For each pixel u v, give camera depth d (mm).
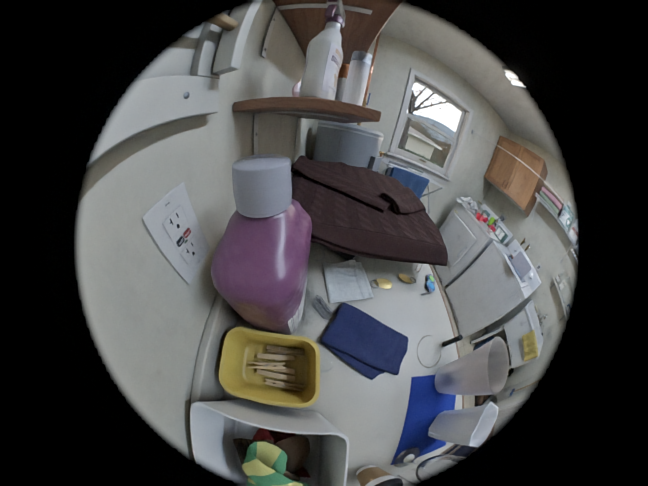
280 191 130
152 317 70
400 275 419
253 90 166
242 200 122
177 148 84
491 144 819
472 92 463
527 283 508
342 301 336
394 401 176
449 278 1429
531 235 568
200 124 101
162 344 73
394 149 1240
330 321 303
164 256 99
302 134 752
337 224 340
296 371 214
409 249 335
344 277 386
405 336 281
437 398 160
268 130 308
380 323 299
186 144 95
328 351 255
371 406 172
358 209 413
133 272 54
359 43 154
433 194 1543
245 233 134
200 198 152
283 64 198
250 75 129
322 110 167
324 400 180
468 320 993
